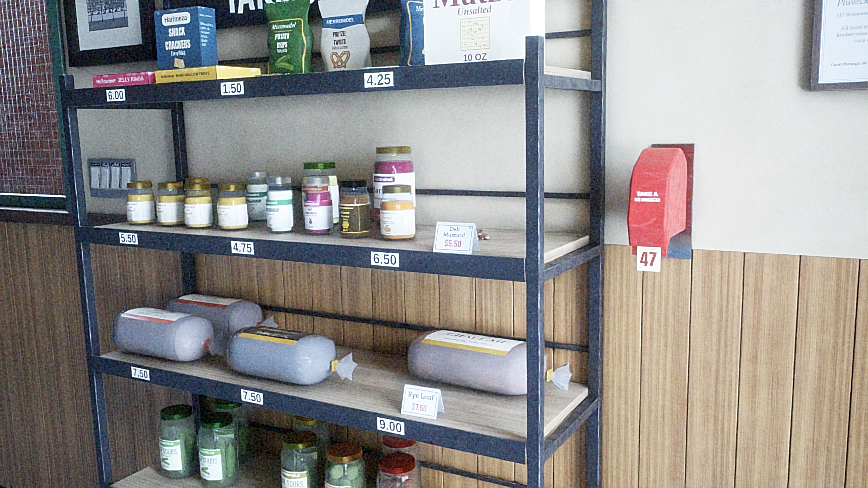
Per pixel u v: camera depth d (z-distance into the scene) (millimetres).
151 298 2258
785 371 1404
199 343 1790
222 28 1940
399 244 1461
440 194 1699
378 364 1762
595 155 1493
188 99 1572
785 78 1332
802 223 1353
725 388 1463
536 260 1238
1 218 2557
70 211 2369
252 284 2044
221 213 1707
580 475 1644
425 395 1443
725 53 1374
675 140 1440
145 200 1851
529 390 1280
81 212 1820
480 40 1291
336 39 1671
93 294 1861
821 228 1339
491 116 1622
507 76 1214
